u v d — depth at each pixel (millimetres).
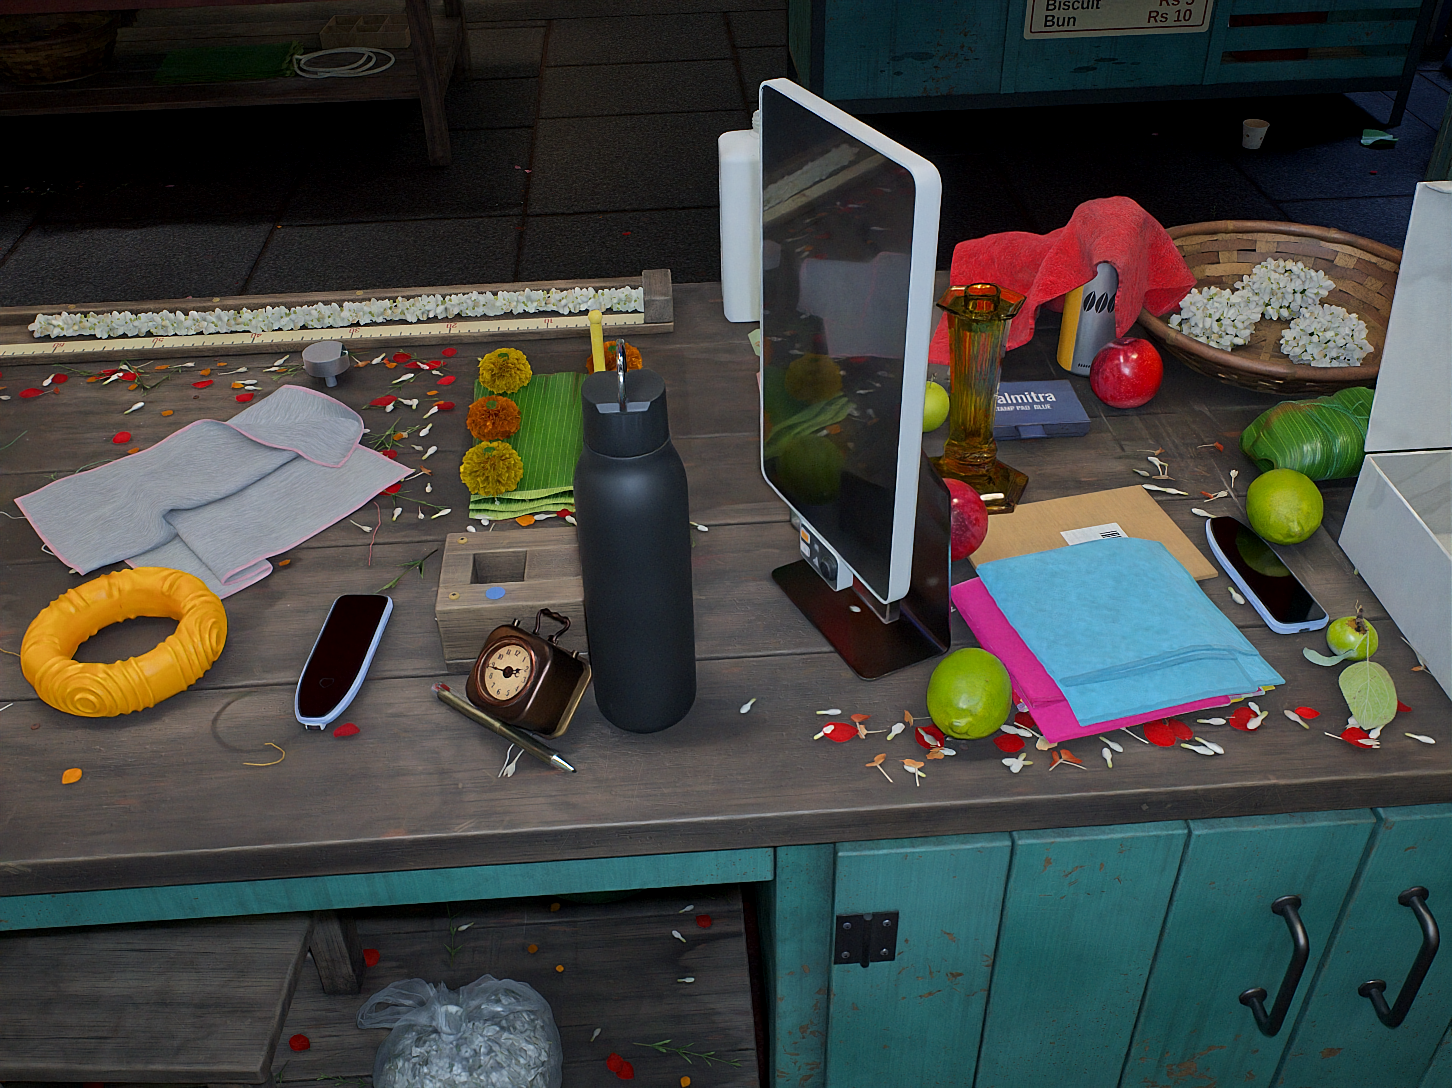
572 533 1014
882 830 887
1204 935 980
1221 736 917
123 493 1173
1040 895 941
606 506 811
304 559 1100
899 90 3652
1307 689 952
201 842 862
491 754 919
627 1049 1393
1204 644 955
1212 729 923
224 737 938
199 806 887
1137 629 968
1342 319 1300
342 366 1301
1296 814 920
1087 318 1261
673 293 1469
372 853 869
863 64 3604
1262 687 951
